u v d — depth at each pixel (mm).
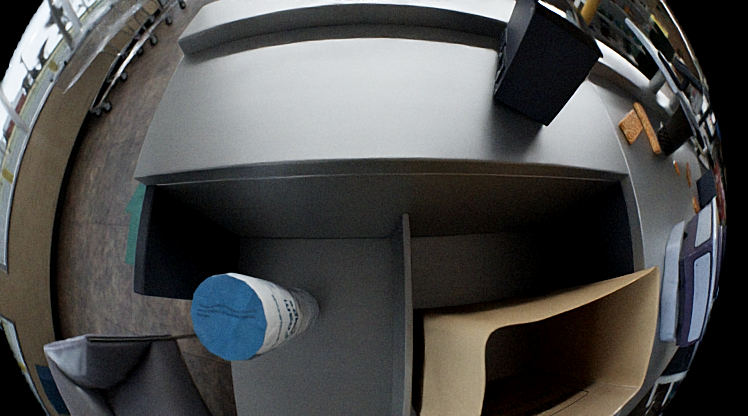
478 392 147
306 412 427
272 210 378
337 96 268
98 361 320
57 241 1110
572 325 340
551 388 281
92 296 994
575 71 159
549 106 218
